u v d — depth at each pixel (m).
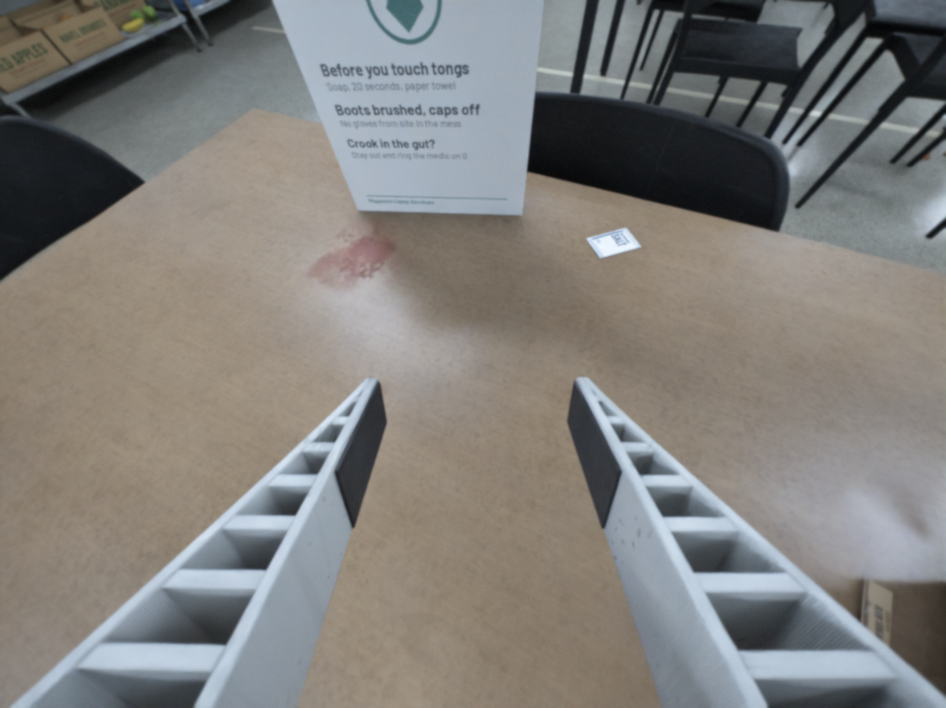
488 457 0.265
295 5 0.256
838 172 1.513
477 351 0.314
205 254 0.400
